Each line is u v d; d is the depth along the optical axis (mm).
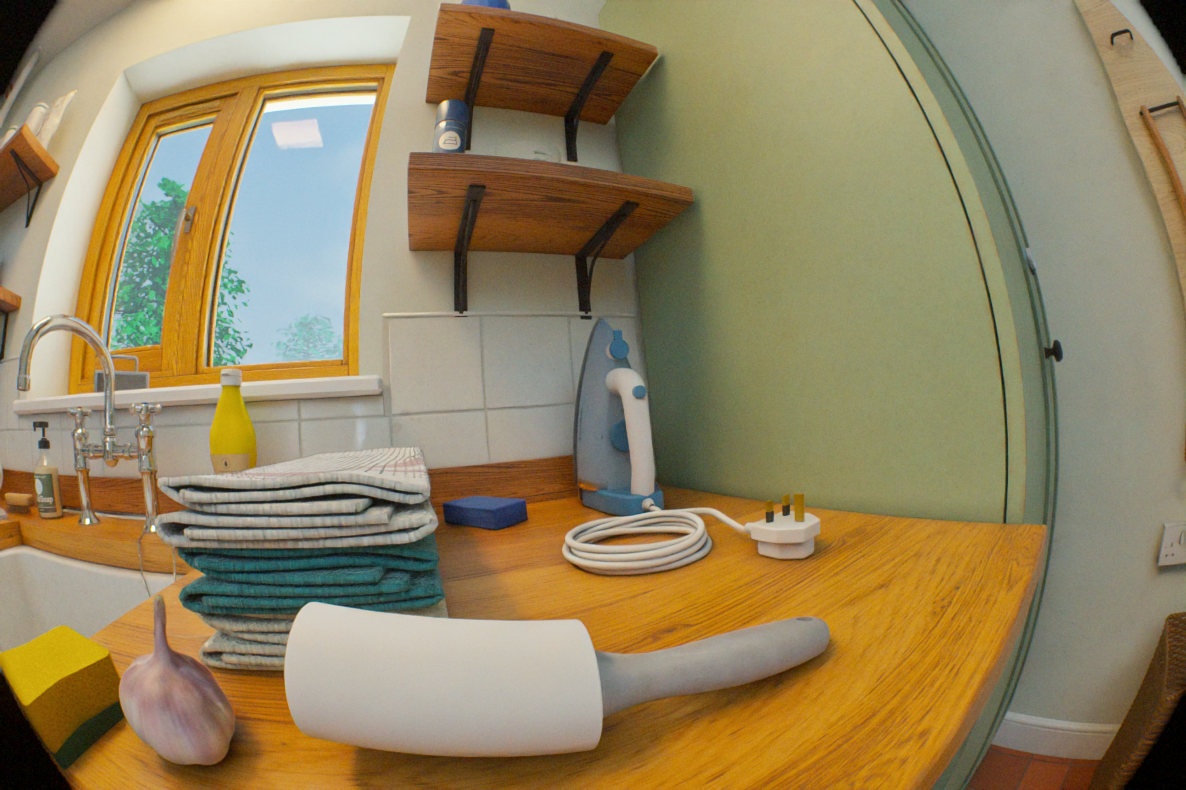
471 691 94
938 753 61
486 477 611
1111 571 287
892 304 315
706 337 585
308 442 515
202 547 131
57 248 268
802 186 395
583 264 735
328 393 519
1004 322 212
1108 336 356
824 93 335
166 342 532
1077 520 412
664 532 399
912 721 82
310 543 157
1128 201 234
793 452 442
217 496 137
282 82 649
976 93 526
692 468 629
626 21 699
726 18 437
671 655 133
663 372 696
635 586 275
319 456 418
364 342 574
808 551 273
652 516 412
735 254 513
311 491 165
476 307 654
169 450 400
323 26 569
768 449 480
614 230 606
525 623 126
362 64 741
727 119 486
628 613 232
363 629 100
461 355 629
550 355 690
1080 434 431
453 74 581
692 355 618
